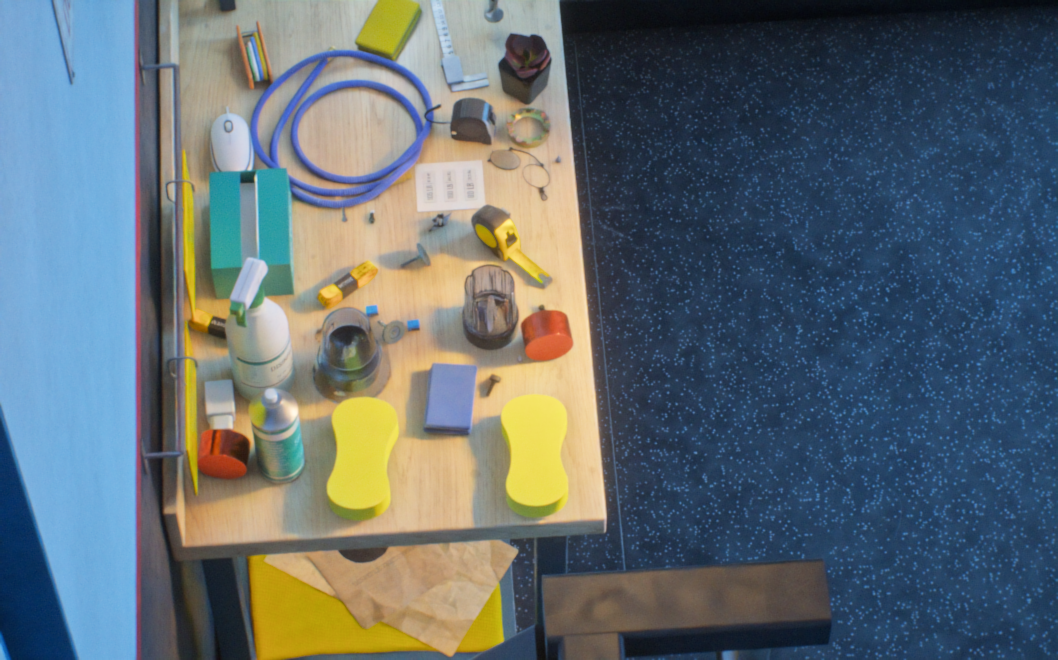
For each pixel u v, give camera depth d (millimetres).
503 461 4342
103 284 3665
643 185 5660
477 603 5009
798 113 5742
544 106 4656
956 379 5445
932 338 5489
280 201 4468
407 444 4356
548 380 4409
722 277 5557
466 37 4723
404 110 4653
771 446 5377
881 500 5322
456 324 4458
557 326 4377
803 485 5337
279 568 5044
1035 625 5199
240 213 4458
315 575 5038
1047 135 5713
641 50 5818
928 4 5839
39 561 2994
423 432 4366
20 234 2956
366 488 4280
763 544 5279
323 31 4730
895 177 5667
